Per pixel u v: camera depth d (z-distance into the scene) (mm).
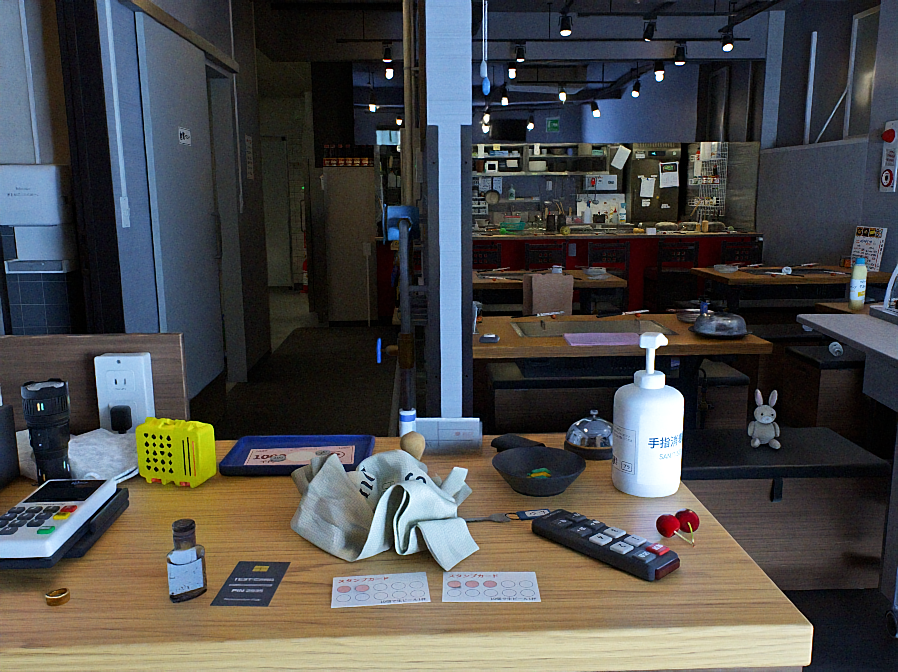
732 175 8294
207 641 656
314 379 5342
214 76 4848
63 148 3275
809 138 6604
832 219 5995
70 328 3414
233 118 5031
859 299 3649
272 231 10097
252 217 5557
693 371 3234
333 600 716
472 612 696
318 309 7577
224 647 655
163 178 3493
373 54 6979
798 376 4078
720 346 2910
